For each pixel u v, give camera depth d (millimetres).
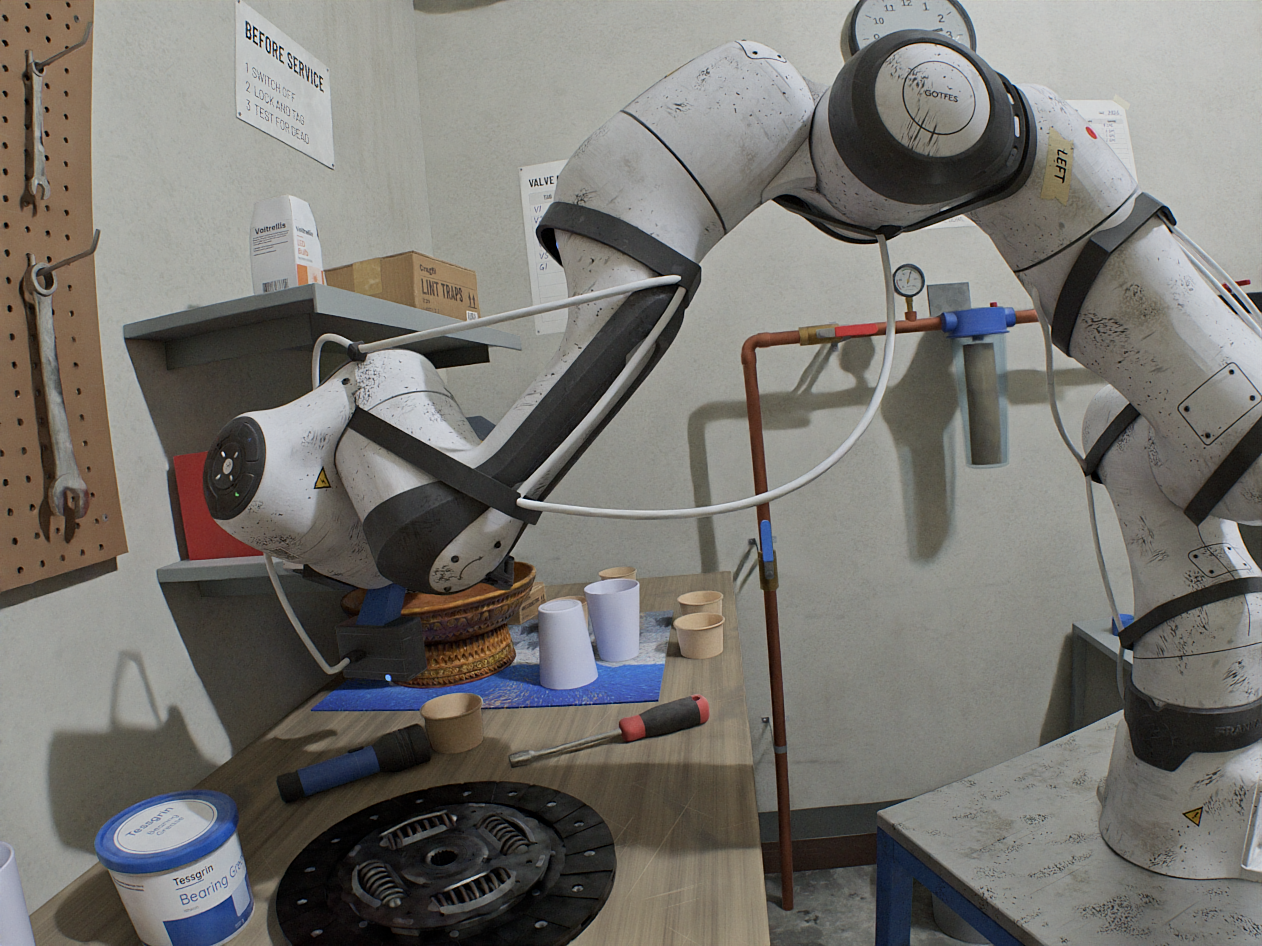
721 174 433
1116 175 410
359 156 1329
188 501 762
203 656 796
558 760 759
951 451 1609
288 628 983
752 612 1703
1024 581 1617
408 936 471
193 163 835
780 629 1699
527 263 1679
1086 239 419
